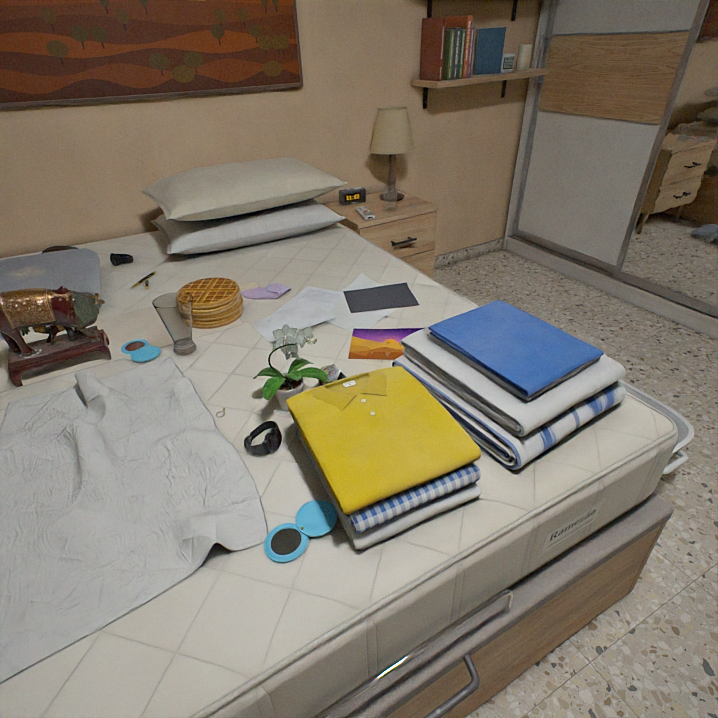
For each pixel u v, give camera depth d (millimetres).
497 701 1090
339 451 794
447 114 2536
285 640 660
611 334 2307
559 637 1140
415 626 778
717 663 1147
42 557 768
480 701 1062
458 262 3068
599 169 2521
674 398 1912
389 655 781
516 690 1106
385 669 759
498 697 1096
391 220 2205
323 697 731
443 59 2220
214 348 1264
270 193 1738
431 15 2242
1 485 900
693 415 1829
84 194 1909
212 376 1161
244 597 707
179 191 1664
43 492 880
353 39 2127
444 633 799
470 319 1058
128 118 1861
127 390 1118
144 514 829
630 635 1197
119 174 1933
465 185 2821
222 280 1437
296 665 655
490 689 1057
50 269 1508
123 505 847
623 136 2368
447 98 2491
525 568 901
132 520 819
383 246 2254
